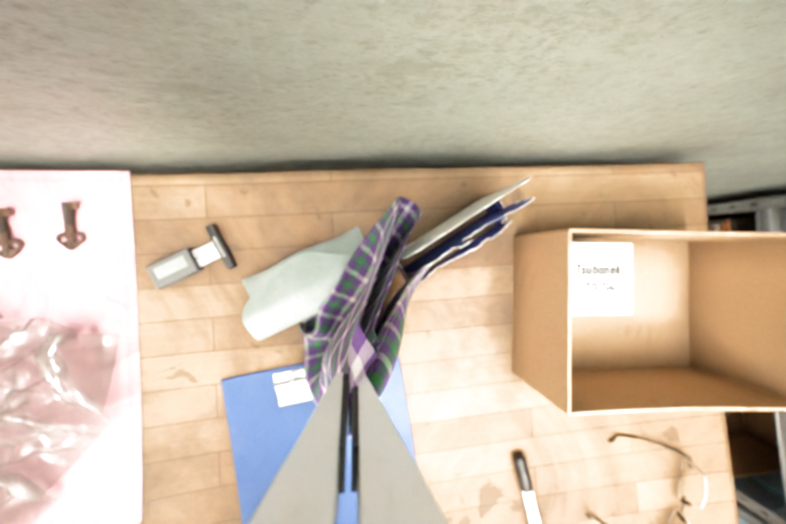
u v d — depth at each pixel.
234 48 0.187
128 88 0.225
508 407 0.437
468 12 0.169
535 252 0.384
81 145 0.325
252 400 0.387
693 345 0.468
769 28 0.207
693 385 0.402
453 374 0.426
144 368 0.374
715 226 1.090
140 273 0.374
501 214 0.346
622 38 0.201
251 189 0.393
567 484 0.448
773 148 0.504
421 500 0.070
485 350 0.433
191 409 0.381
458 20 0.175
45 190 0.362
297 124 0.299
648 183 0.472
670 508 0.469
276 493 0.070
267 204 0.395
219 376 0.385
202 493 0.381
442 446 0.423
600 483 0.455
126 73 0.208
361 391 0.106
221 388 0.385
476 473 0.429
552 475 0.445
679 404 0.349
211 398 0.384
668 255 0.471
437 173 0.427
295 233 0.400
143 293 0.375
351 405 0.104
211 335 0.384
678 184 0.479
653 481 0.466
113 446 0.368
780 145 0.489
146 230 0.376
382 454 0.081
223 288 0.387
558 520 0.445
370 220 0.413
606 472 0.456
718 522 0.479
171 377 0.378
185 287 0.381
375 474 0.076
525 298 0.405
